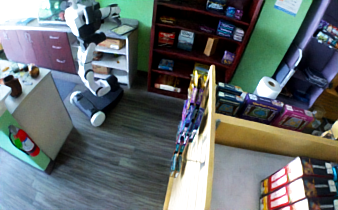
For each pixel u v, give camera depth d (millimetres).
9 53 2429
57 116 1626
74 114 2131
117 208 1466
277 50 1829
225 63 2099
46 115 1436
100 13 1276
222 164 702
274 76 2294
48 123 1486
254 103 778
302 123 797
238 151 756
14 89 1034
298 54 1749
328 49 1796
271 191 560
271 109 786
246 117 856
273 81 861
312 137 681
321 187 394
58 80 2509
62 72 2661
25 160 1384
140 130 2143
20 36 2111
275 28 1647
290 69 1901
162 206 1555
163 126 2239
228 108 822
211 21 2021
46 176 1504
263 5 1506
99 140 1948
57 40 2108
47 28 1968
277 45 1784
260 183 652
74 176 1590
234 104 796
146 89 2662
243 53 1973
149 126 2206
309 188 393
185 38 2074
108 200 1503
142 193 1618
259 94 867
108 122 2144
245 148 786
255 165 714
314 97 2155
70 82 2518
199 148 751
